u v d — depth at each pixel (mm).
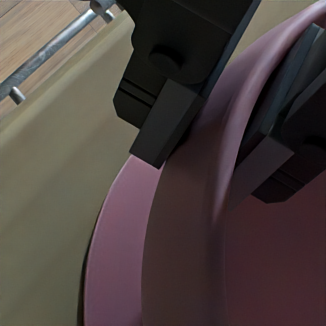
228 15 92
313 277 193
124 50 191
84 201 177
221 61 126
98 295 171
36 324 164
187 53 113
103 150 182
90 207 177
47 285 167
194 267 125
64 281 170
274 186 147
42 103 177
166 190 140
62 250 171
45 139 175
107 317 171
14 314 162
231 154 128
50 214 172
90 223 176
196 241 125
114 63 189
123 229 178
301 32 143
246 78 135
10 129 172
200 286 123
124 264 176
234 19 92
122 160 184
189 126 144
